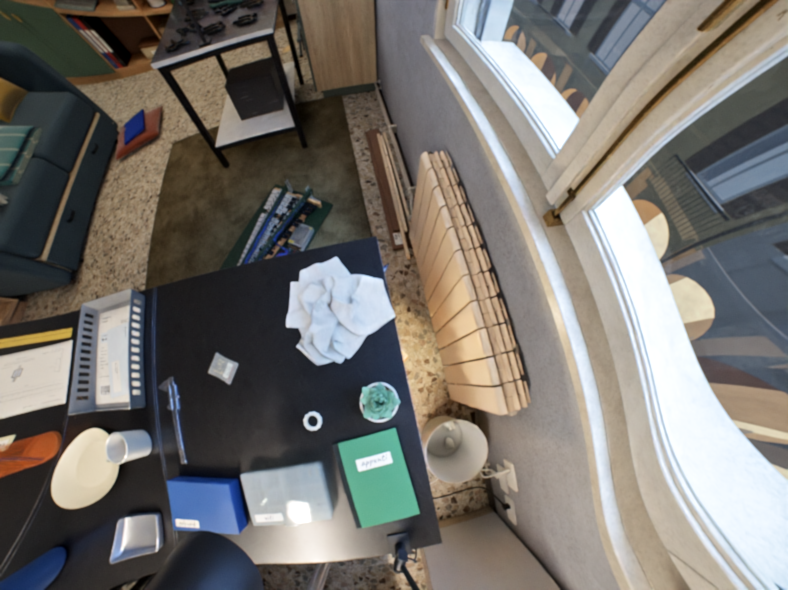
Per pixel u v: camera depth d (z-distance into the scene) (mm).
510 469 876
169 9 2018
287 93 1374
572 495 508
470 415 1216
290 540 507
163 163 1855
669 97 230
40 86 1602
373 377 625
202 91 2156
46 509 509
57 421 570
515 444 838
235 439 580
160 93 2227
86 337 649
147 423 581
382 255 1561
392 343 648
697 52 210
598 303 444
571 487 515
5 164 1296
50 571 464
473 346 778
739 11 194
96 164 1747
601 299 434
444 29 744
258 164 1773
